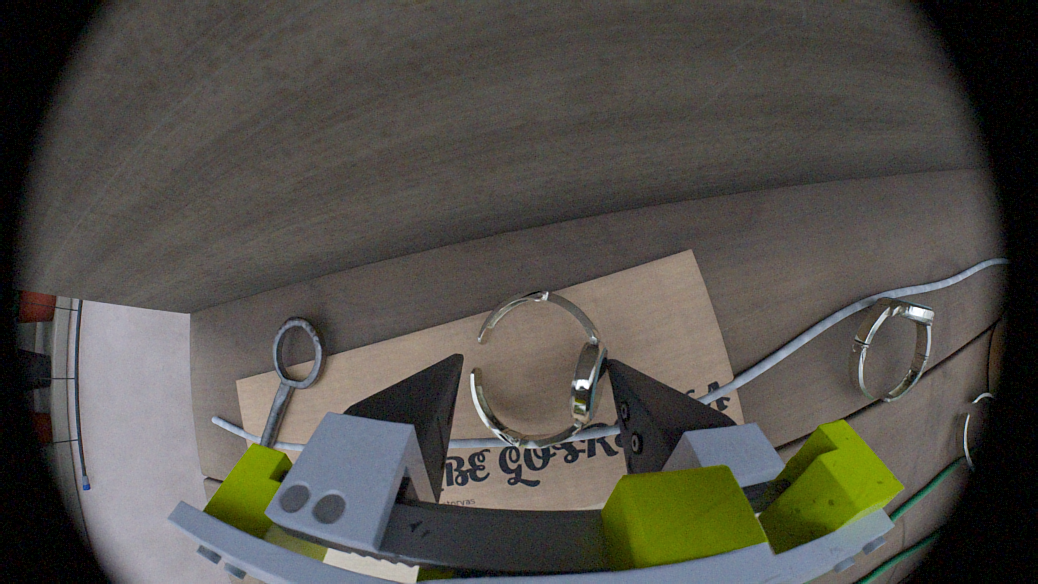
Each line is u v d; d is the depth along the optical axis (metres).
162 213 0.064
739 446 0.054
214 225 0.081
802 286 0.122
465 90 0.058
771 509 0.051
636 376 0.106
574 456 0.122
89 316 0.573
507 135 0.076
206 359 0.168
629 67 0.056
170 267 0.099
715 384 0.119
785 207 0.130
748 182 0.122
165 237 0.076
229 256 0.107
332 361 0.148
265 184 0.071
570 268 0.142
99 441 0.506
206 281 0.126
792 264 0.125
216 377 0.164
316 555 0.053
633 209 0.143
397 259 0.156
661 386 0.097
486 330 0.132
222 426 0.151
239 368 0.161
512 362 0.134
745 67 0.054
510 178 0.099
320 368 0.142
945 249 0.102
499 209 0.121
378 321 0.151
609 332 0.131
